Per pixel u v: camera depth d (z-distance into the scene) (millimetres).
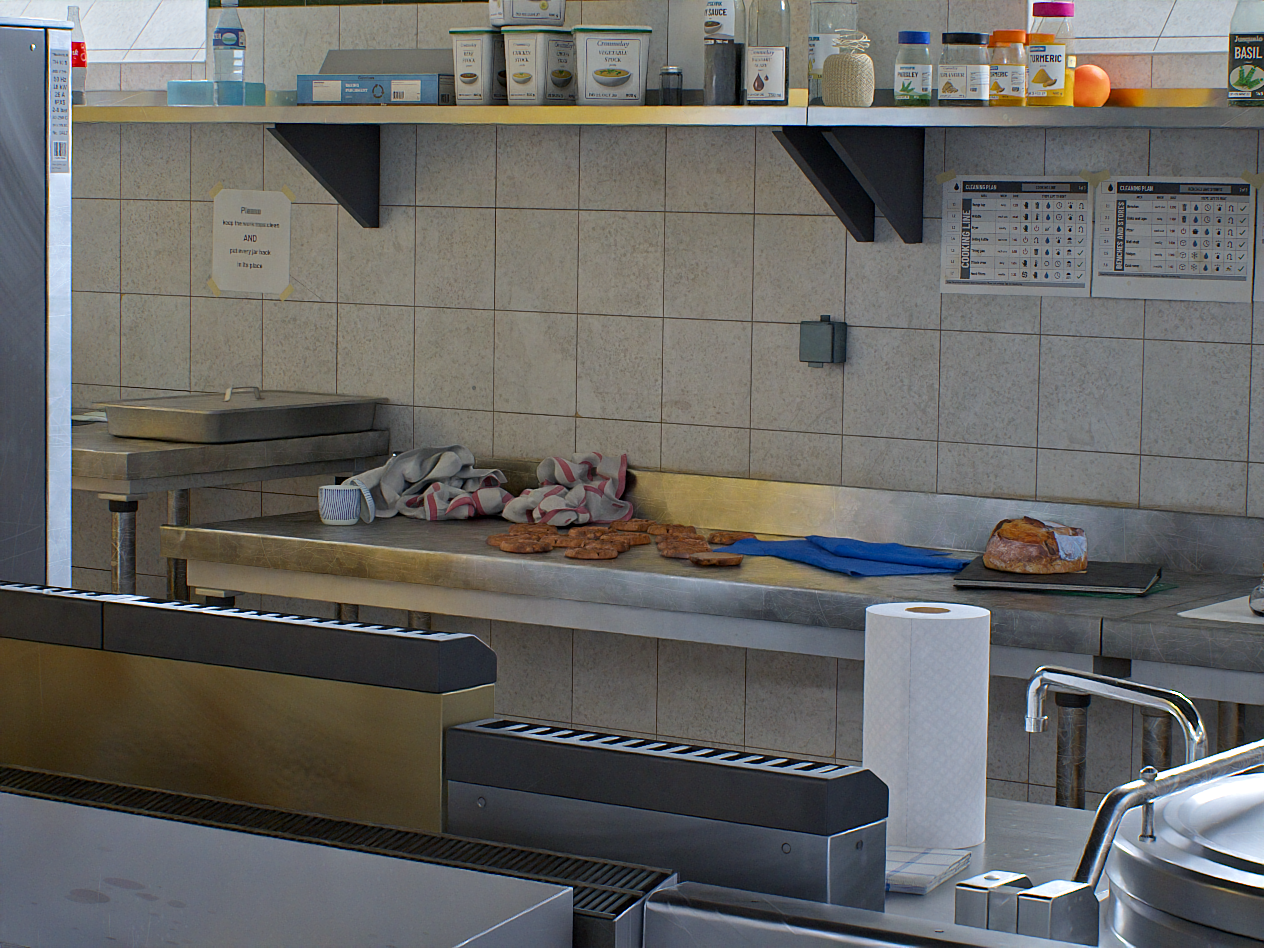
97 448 6063
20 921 2820
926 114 5482
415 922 2571
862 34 5933
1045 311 5759
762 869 2641
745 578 5401
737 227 6112
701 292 6167
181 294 6913
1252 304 5537
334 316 6679
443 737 2822
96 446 6106
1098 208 5685
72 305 7094
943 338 5879
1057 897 2500
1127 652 4914
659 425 6241
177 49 6908
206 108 6388
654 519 6213
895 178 5793
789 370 6068
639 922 2512
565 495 6215
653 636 5452
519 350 6418
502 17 6022
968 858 3168
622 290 6269
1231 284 5551
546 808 2761
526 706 6465
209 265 6862
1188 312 5604
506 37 6019
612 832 2723
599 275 6298
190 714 2984
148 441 6235
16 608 3096
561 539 5811
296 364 6745
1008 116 5395
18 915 2821
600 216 6287
